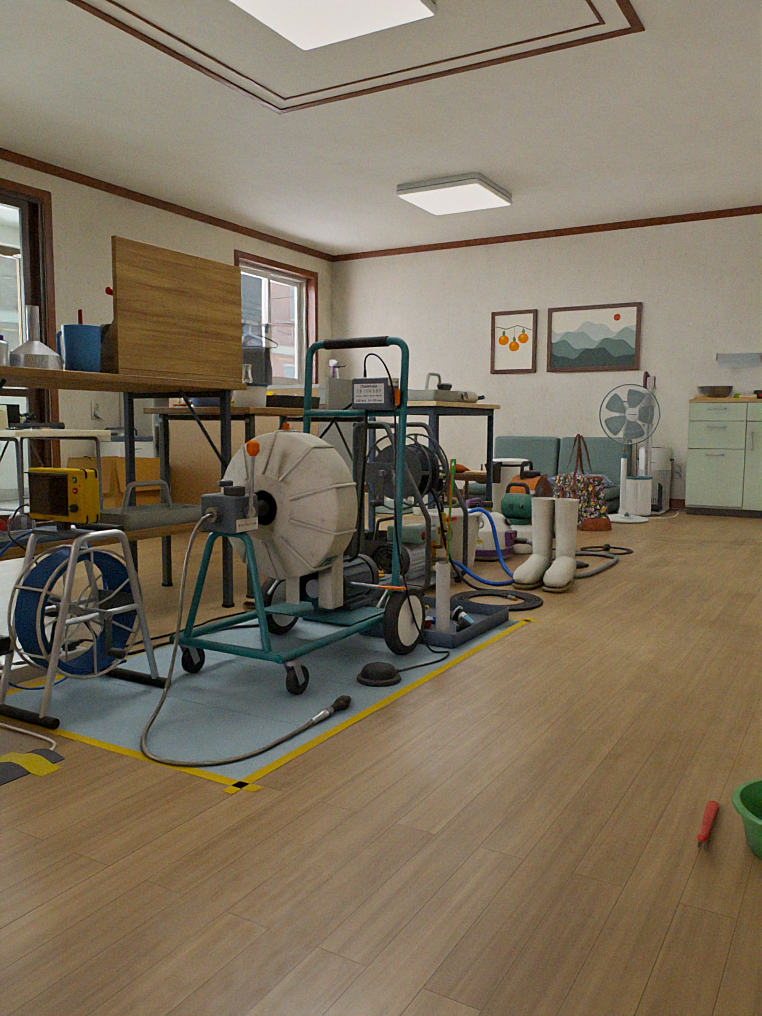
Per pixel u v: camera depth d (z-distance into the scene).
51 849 1.270
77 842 1.291
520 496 4.231
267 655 1.953
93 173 5.432
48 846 1.279
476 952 1.027
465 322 7.434
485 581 3.365
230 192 5.859
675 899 1.144
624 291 6.711
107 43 3.577
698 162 5.139
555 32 3.455
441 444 7.660
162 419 3.267
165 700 1.958
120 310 2.423
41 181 5.245
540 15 3.313
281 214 6.462
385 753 1.649
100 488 4.740
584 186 5.665
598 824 1.359
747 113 4.334
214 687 2.057
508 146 4.865
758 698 1.997
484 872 1.211
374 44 3.573
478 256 7.317
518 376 7.227
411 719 1.841
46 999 0.939
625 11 3.260
